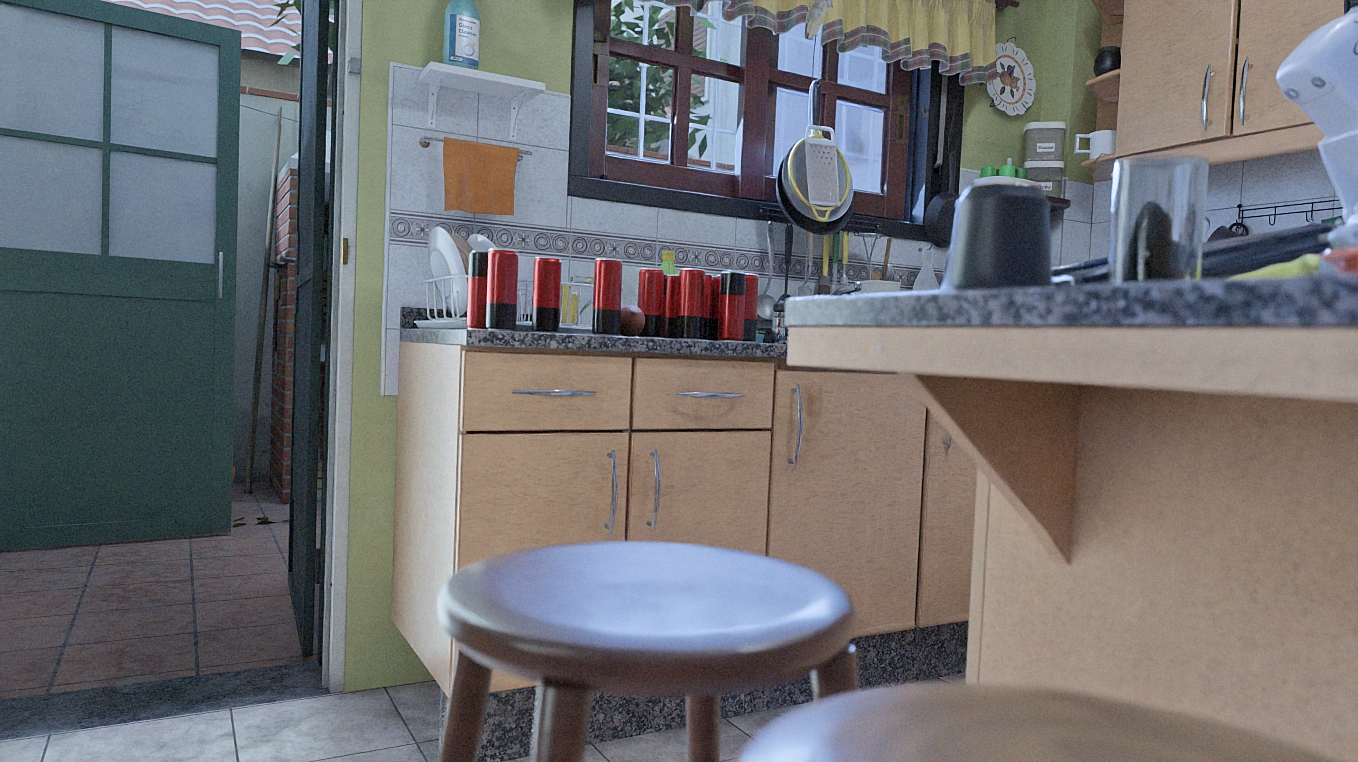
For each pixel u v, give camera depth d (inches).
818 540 81.98
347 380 82.28
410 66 82.90
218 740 72.71
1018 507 36.58
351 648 83.68
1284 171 101.70
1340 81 42.09
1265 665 30.81
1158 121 102.30
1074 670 37.32
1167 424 34.00
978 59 110.48
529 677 22.65
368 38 81.30
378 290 82.99
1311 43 42.90
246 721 76.45
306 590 90.72
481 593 25.72
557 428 69.00
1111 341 24.41
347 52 80.71
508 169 85.46
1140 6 104.61
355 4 80.75
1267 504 30.84
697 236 98.70
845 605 26.48
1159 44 102.37
